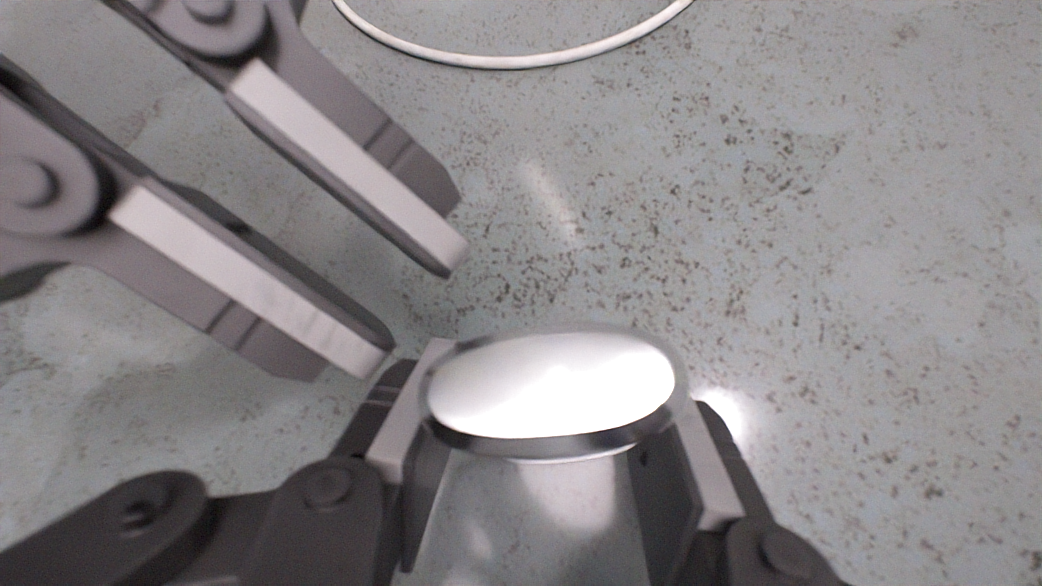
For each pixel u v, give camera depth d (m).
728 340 0.123
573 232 0.140
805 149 0.140
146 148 0.178
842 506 0.106
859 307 0.121
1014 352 0.112
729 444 0.077
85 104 0.193
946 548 0.100
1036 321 0.114
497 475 0.118
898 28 0.152
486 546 0.113
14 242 0.052
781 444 0.112
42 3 0.227
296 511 0.050
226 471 0.128
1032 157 0.130
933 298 0.120
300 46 0.060
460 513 0.116
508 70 0.168
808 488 0.108
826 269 0.126
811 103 0.146
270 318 0.060
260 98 0.056
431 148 0.159
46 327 0.154
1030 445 0.105
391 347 0.068
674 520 0.064
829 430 0.112
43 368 0.148
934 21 0.151
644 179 0.144
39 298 0.159
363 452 0.066
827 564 0.051
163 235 0.054
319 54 0.061
